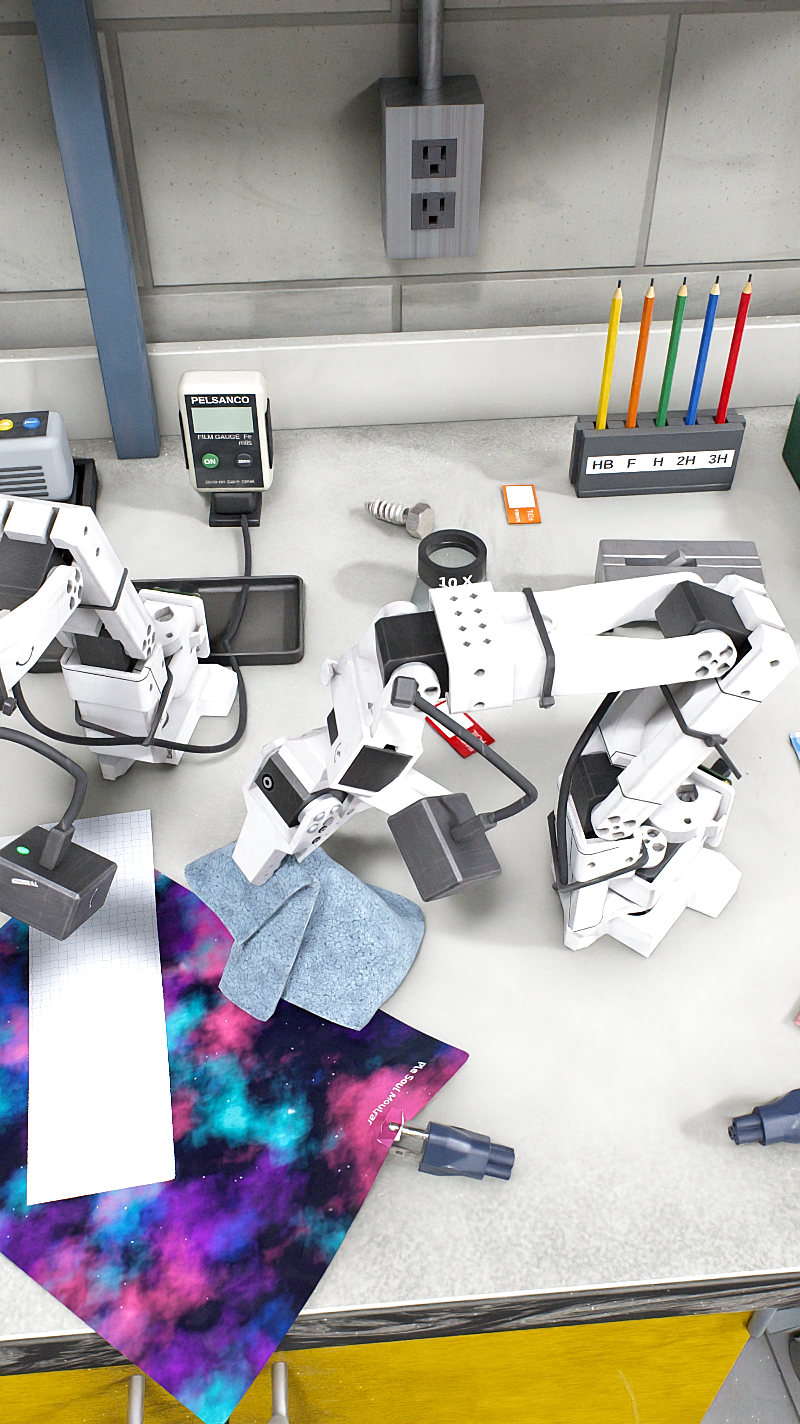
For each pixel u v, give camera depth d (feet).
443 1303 2.034
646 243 3.499
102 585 2.205
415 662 1.857
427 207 3.182
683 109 3.248
